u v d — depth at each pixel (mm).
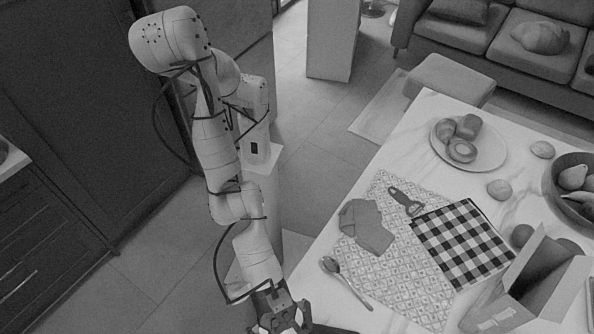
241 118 1052
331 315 932
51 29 1171
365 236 1056
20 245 1440
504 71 2562
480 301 886
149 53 552
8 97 1157
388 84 2860
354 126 2577
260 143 1116
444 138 1268
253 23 1854
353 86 2855
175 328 1752
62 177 1449
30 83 1193
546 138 1313
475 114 1387
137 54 555
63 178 1455
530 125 2594
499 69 2573
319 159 2400
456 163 1226
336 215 1112
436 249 1037
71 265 1721
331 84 2868
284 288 687
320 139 2509
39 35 1150
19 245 1427
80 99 1369
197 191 2238
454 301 955
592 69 2271
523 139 1310
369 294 961
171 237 2047
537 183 1191
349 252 1034
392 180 1190
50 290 1671
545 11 2669
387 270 1002
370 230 1066
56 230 1545
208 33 1615
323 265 1010
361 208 1109
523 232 1020
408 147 1283
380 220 1096
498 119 1372
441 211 1114
